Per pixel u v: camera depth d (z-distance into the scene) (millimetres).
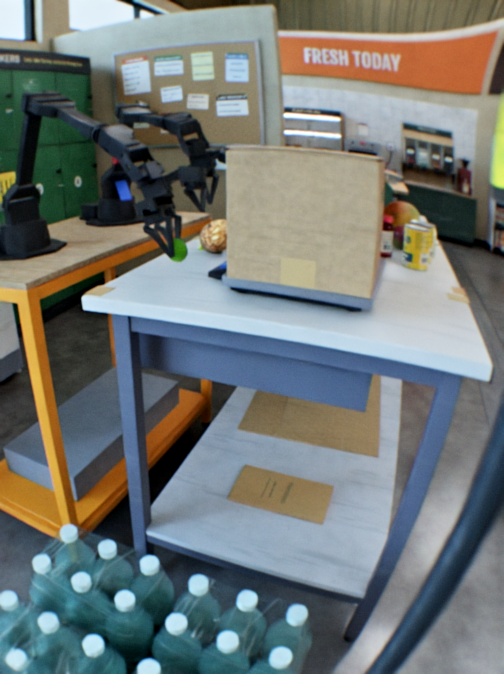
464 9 4306
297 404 1696
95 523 1375
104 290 925
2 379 2359
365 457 1408
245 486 1323
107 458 1510
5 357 2347
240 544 1150
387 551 873
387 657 239
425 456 743
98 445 1503
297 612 692
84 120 851
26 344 1007
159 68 2697
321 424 1574
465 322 728
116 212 1448
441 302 820
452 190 5380
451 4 4321
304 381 880
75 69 2696
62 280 1020
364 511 1203
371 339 671
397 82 5105
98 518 1383
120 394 1028
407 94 5149
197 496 1320
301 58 5647
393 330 698
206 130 2802
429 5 4421
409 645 222
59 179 2900
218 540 1168
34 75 2396
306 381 878
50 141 2721
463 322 728
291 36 5493
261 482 1333
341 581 1008
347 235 684
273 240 752
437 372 675
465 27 4357
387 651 240
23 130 984
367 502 1232
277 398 1742
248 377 938
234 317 769
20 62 2253
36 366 1021
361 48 5079
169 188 810
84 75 2797
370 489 1277
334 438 1498
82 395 1787
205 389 1908
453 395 670
